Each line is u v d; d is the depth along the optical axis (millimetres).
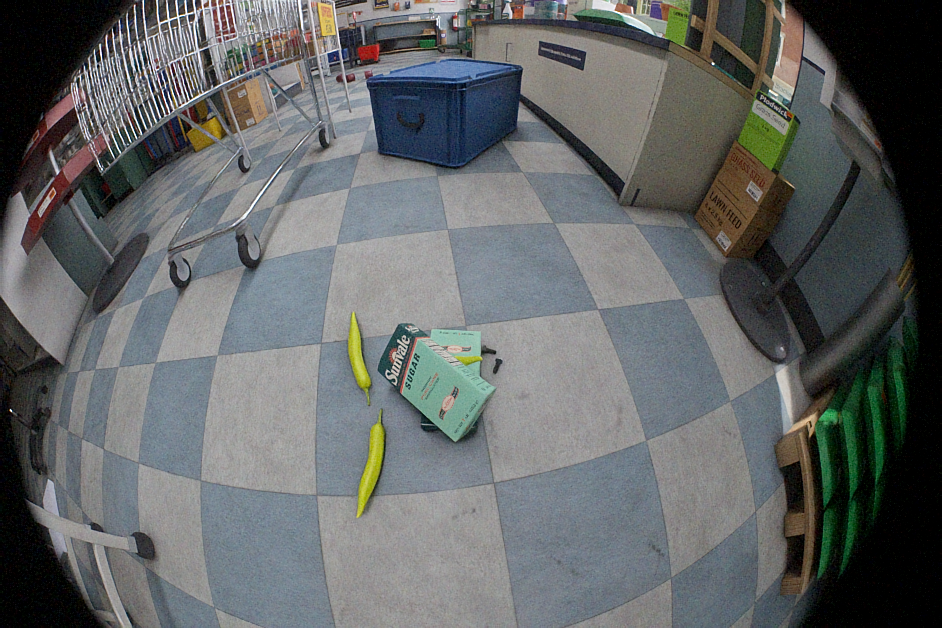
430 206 793
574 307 599
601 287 630
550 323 577
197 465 396
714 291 633
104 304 633
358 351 517
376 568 337
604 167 905
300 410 480
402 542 365
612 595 287
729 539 286
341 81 2311
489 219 757
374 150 1039
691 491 369
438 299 612
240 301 623
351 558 344
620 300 609
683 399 473
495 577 331
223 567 287
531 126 1200
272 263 691
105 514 225
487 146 1002
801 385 438
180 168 1481
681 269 673
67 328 509
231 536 330
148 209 1130
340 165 981
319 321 586
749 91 361
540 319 583
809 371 412
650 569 301
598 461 426
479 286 630
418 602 307
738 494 337
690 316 585
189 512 335
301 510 381
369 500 401
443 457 442
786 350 495
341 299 616
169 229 892
